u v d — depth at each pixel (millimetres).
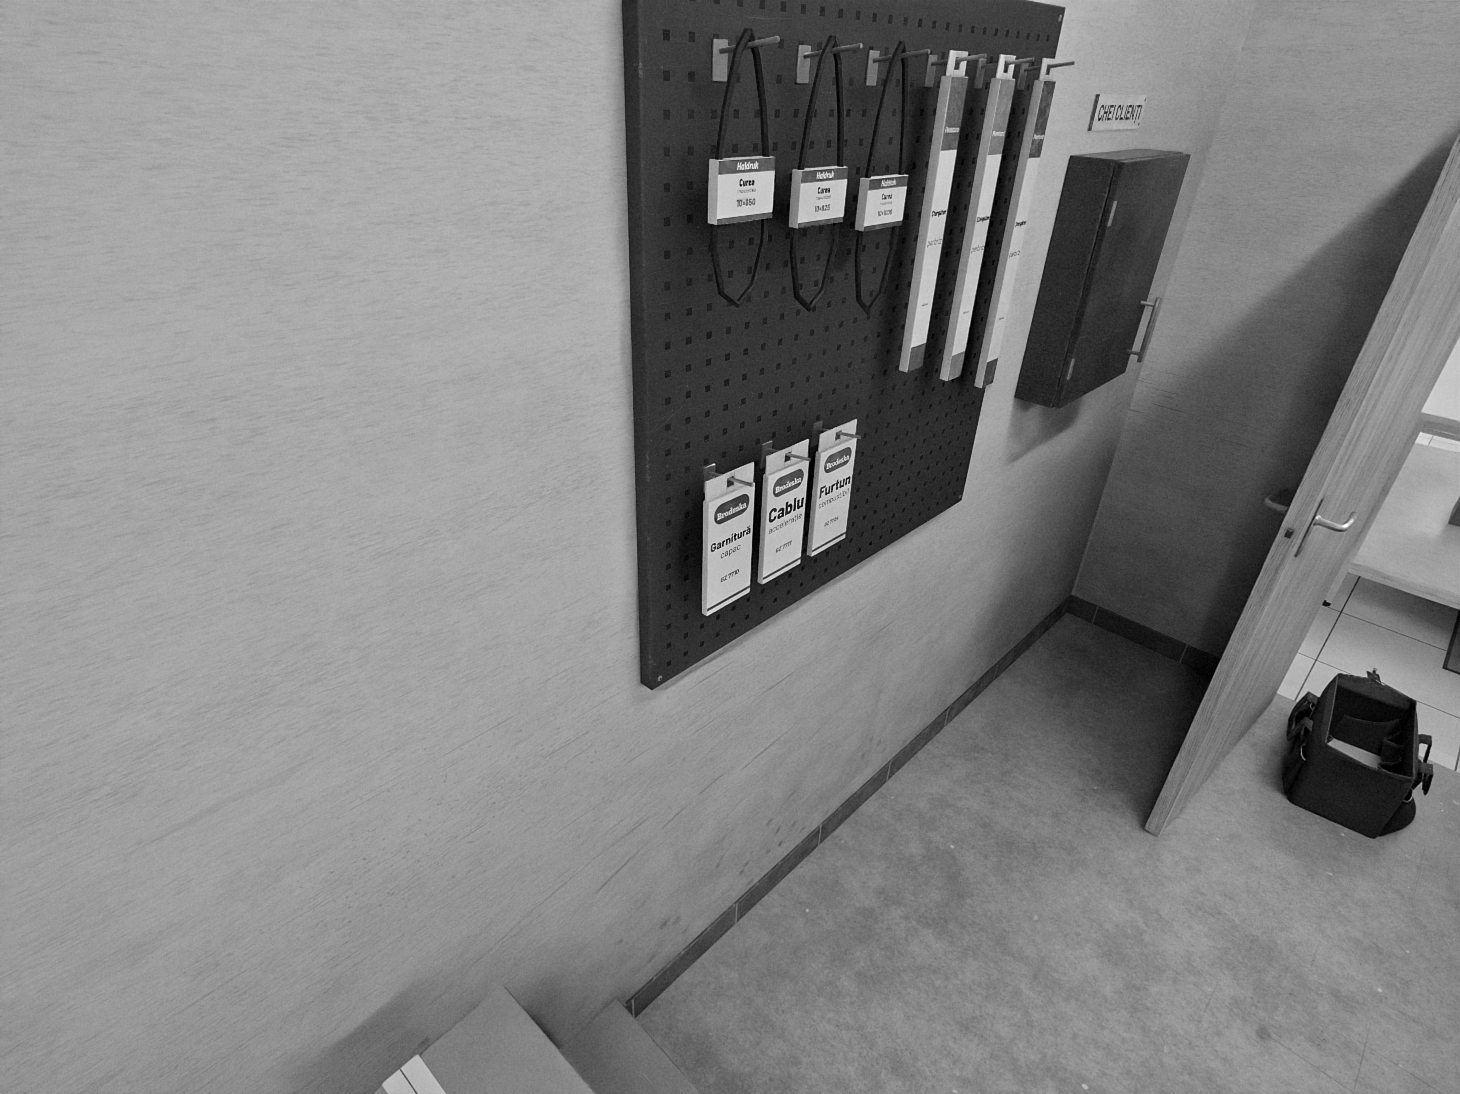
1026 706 2707
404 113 728
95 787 758
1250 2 2127
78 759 738
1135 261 1907
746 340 1141
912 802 2331
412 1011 1221
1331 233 2215
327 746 928
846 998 1830
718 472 1210
